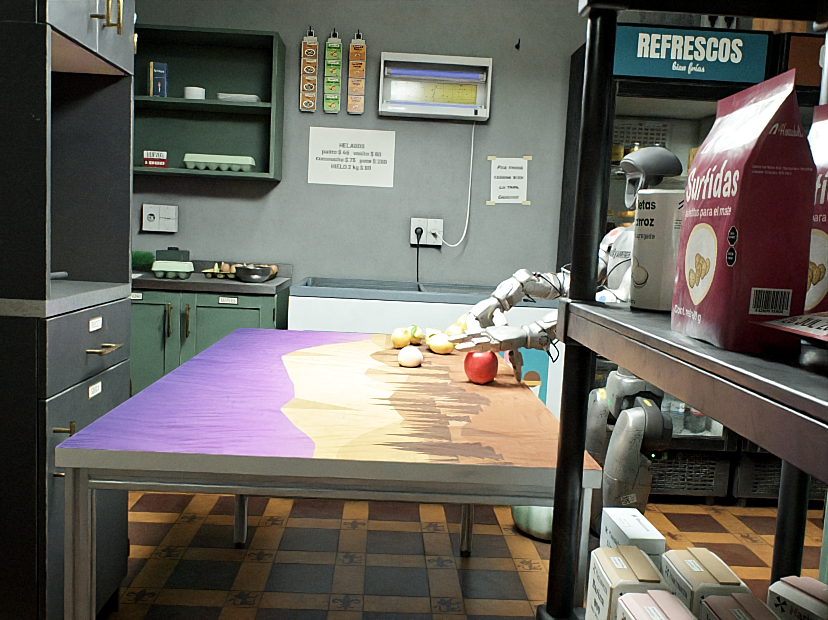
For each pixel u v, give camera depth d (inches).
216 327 123.85
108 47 71.33
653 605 31.48
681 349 25.02
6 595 63.08
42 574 63.08
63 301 63.88
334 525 111.51
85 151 78.76
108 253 79.92
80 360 68.11
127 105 78.41
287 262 143.54
